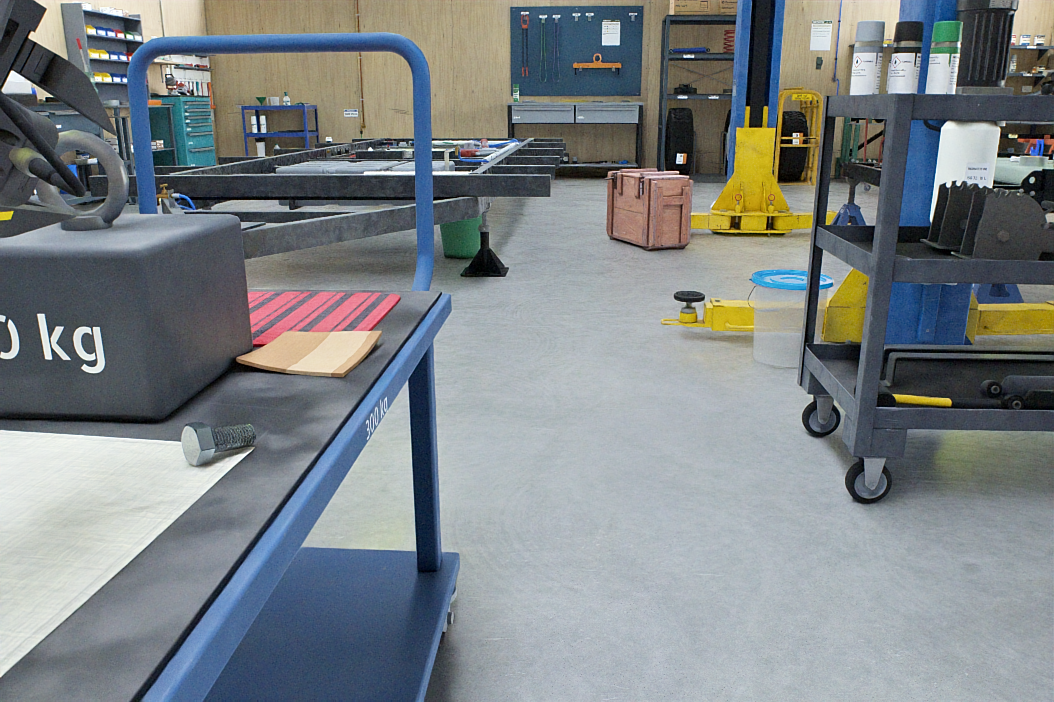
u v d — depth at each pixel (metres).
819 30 9.672
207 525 0.524
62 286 0.658
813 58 9.772
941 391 1.954
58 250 0.652
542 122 9.690
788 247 5.161
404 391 2.565
